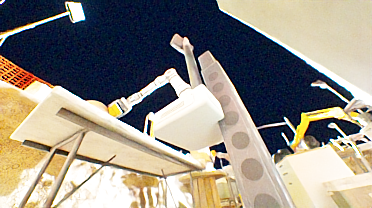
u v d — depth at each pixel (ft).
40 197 2.645
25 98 3.460
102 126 1.750
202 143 1.976
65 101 1.318
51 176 3.147
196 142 1.923
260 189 0.909
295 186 5.268
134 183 5.671
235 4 0.866
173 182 8.342
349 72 0.316
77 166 3.863
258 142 1.095
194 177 4.905
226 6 1.067
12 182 2.454
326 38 0.341
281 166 6.044
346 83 0.337
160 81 3.325
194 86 1.680
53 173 3.235
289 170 5.486
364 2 0.224
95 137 1.988
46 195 2.755
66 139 1.880
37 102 3.696
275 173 0.901
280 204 0.788
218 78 1.896
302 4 0.367
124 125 1.946
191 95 1.383
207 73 2.145
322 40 0.357
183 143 1.910
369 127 9.694
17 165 2.724
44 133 1.789
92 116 1.558
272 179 0.893
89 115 1.535
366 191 2.882
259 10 0.618
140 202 5.099
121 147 2.358
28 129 1.675
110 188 4.413
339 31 0.297
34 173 2.881
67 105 1.363
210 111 1.329
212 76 2.014
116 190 4.595
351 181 3.130
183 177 5.017
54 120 1.557
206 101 1.215
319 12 0.326
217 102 1.512
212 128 1.621
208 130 1.653
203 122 1.486
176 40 2.934
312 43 0.398
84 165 4.061
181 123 1.461
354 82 0.313
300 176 4.814
